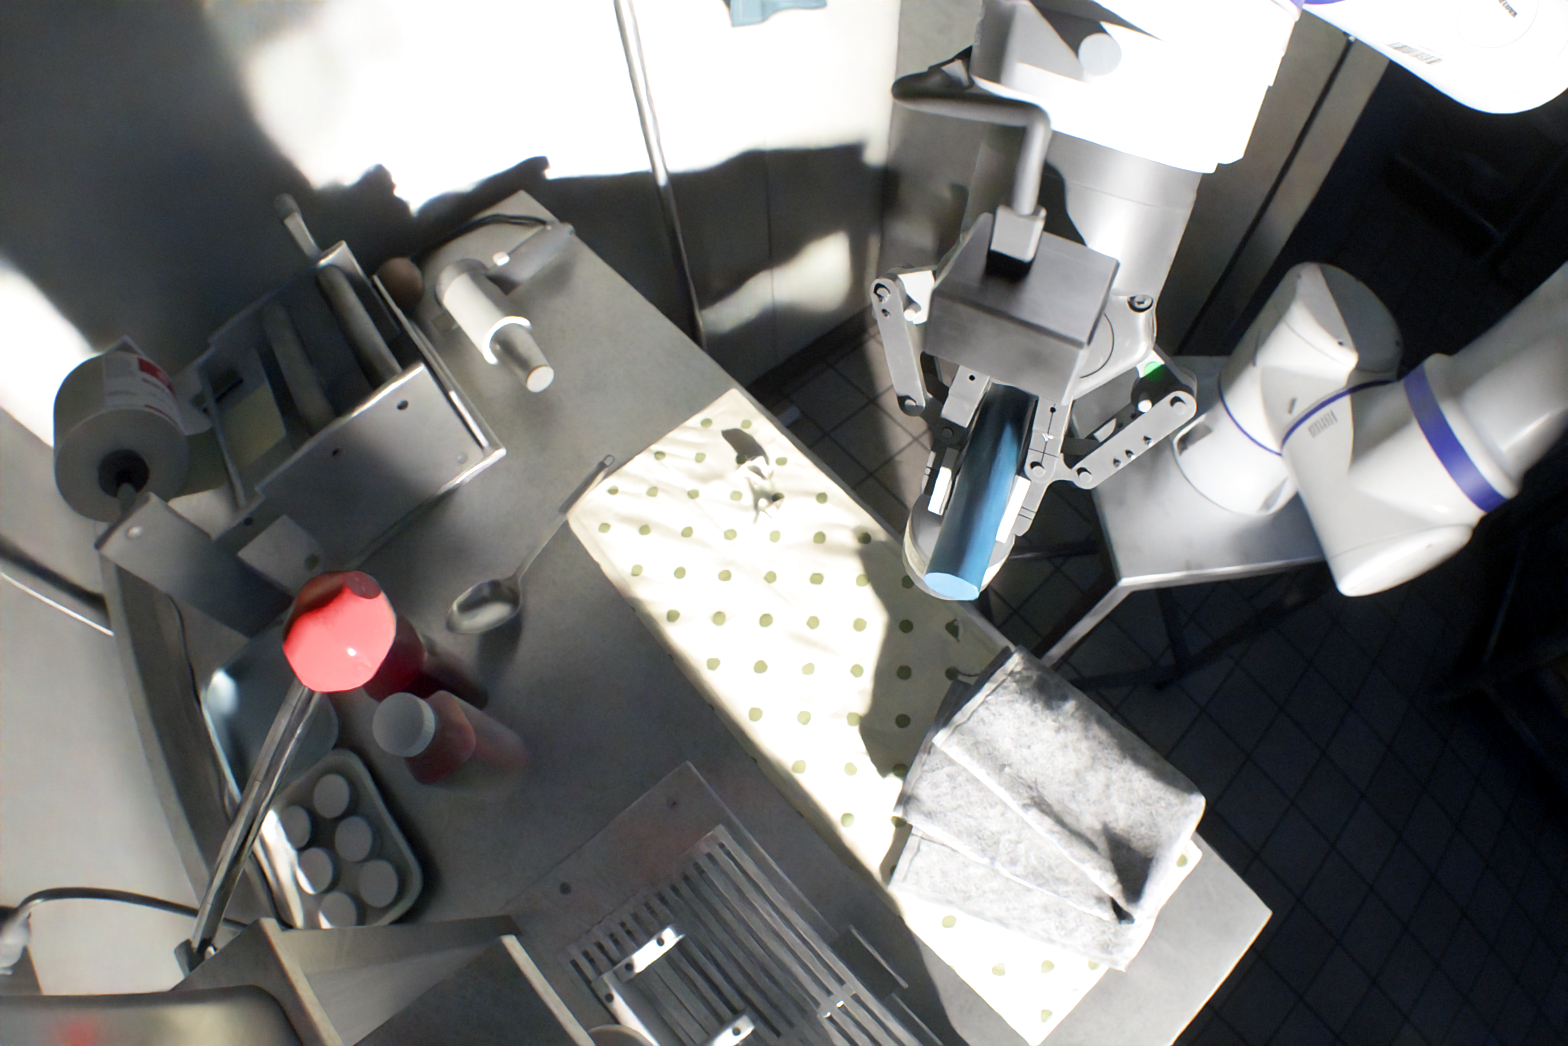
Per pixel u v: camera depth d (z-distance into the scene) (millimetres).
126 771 476
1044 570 1592
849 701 569
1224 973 456
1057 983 464
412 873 499
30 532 500
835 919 495
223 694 563
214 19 467
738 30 941
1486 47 140
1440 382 472
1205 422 792
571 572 626
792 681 578
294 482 514
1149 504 815
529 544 639
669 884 470
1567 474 1287
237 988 188
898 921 492
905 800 516
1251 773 1360
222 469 546
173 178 550
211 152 566
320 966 243
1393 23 150
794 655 588
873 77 1205
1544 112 1521
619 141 965
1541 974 1031
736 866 501
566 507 637
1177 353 1161
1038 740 515
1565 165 1722
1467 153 2111
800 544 633
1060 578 1582
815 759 549
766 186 1253
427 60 677
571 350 743
